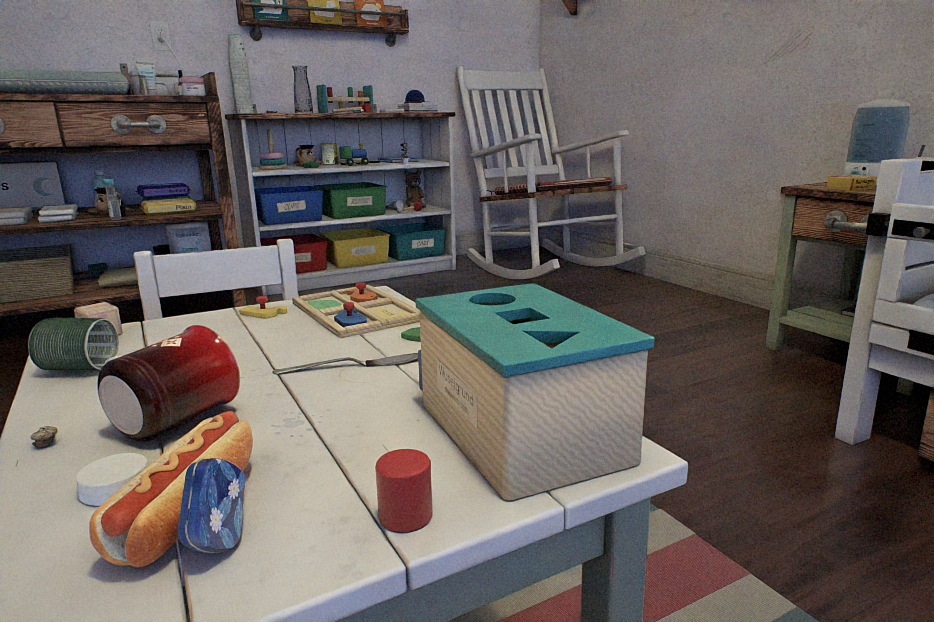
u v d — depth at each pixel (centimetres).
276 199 282.0
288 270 130.0
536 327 52.2
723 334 227.9
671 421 163.9
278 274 129.8
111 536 40.8
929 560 113.0
